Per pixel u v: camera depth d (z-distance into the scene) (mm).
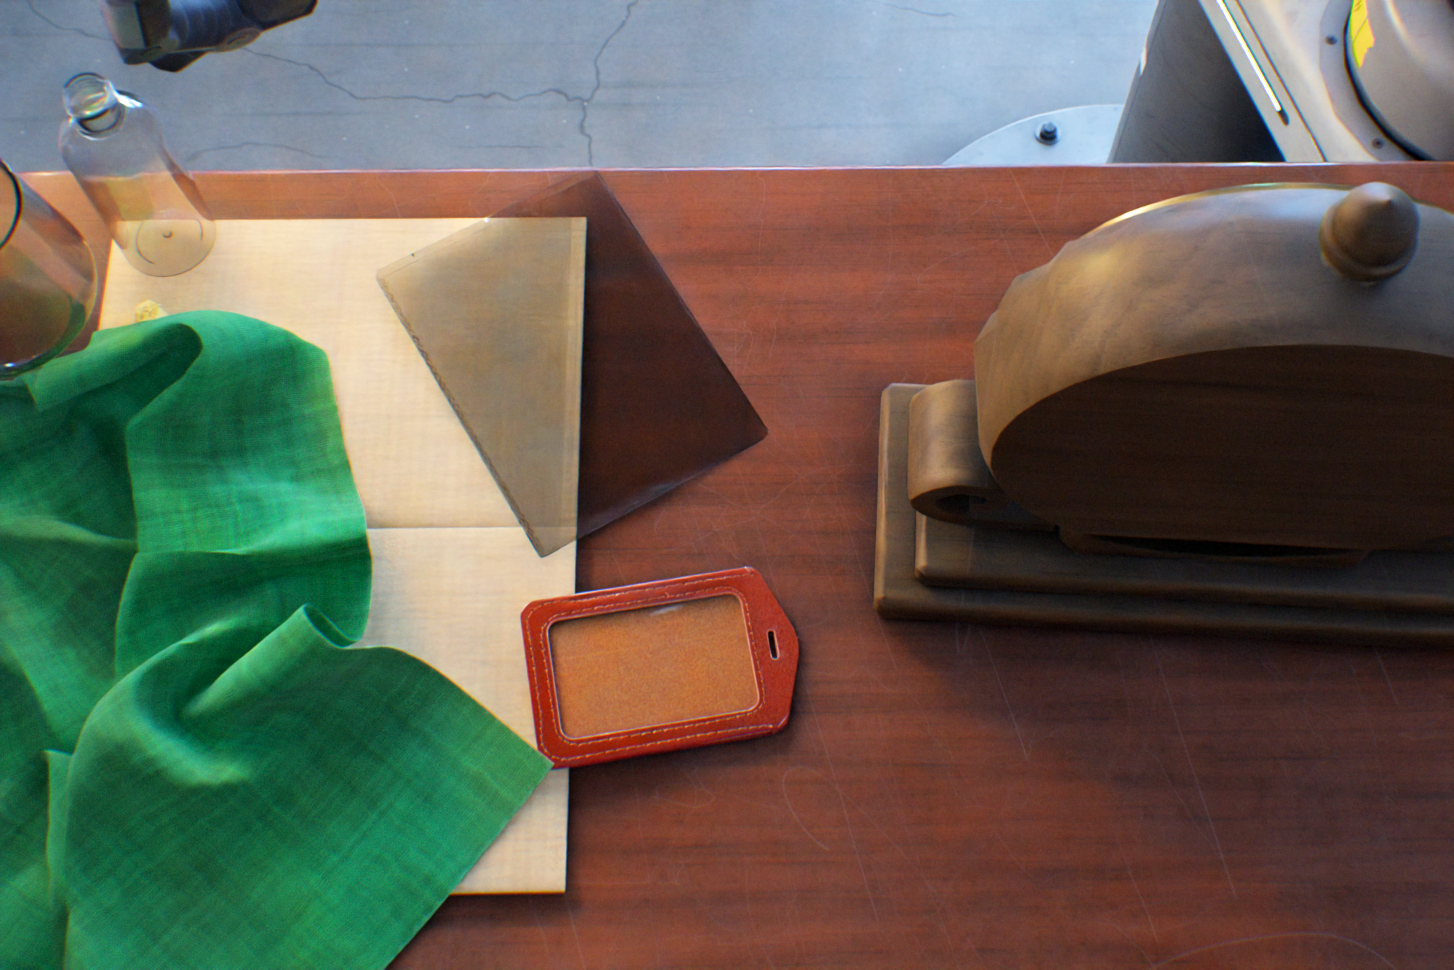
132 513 808
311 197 882
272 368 832
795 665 785
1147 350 599
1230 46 1109
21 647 767
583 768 769
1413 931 745
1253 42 1075
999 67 2058
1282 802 766
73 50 2055
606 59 2057
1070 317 623
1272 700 784
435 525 809
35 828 747
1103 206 885
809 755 772
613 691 778
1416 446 648
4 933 731
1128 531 737
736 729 772
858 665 789
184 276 860
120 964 719
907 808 763
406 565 801
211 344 795
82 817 726
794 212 882
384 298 856
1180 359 596
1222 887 751
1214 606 779
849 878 751
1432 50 956
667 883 750
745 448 830
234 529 790
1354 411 625
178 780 733
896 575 783
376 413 831
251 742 758
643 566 806
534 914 744
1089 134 1968
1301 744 776
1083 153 1958
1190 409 630
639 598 794
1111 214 883
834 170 892
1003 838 759
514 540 807
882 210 883
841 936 742
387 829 752
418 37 2067
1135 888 751
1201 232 606
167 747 738
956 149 2013
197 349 818
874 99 2039
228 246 866
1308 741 777
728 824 760
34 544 790
